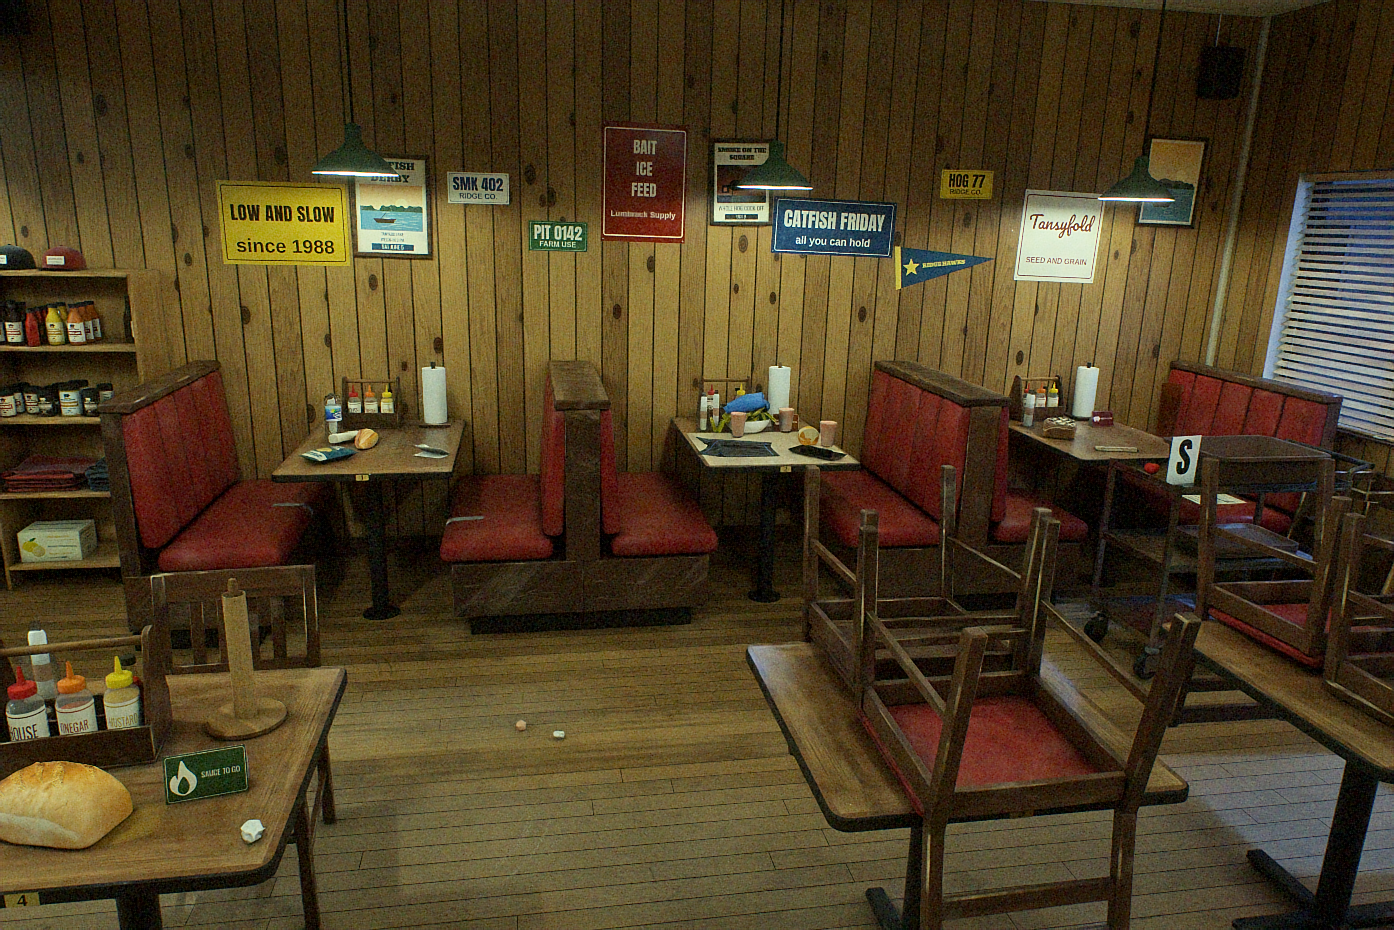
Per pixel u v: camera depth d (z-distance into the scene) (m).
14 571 4.599
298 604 4.508
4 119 4.382
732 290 5.170
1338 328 4.932
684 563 4.285
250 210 4.657
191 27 4.415
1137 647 4.286
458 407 5.080
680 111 4.883
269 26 4.468
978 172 5.233
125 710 1.857
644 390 5.230
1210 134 5.409
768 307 5.229
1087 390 5.481
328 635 4.189
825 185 5.109
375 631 4.242
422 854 2.780
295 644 4.095
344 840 2.832
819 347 5.338
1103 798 1.780
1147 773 1.750
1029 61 5.125
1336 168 4.861
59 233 4.541
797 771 3.249
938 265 5.331
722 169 4.985
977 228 5.317
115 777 1.836
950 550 2.604
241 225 4.667
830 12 4.884
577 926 2.514
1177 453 3.820
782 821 2.977
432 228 4.824
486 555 4.121
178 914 2.519
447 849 2.804
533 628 4.274
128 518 3.820
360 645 4.102
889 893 2.670
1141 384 5.747
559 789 3.112
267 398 4.900
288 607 4.472
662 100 4.854
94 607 4.414
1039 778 1.852
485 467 5.189
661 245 5.042
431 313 4.931
